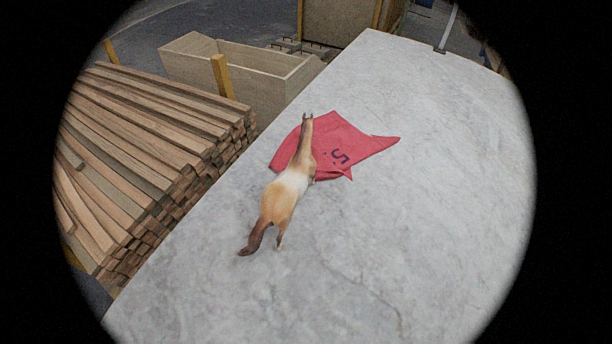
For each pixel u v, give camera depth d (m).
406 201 0.419
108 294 1.032
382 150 0.500
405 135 0.532
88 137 0.647
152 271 0.333
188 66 1.253
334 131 0.530
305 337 0.286
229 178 0.446
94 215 0.496
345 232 0.381
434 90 0.670
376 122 0.559
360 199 0.421
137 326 0.281
